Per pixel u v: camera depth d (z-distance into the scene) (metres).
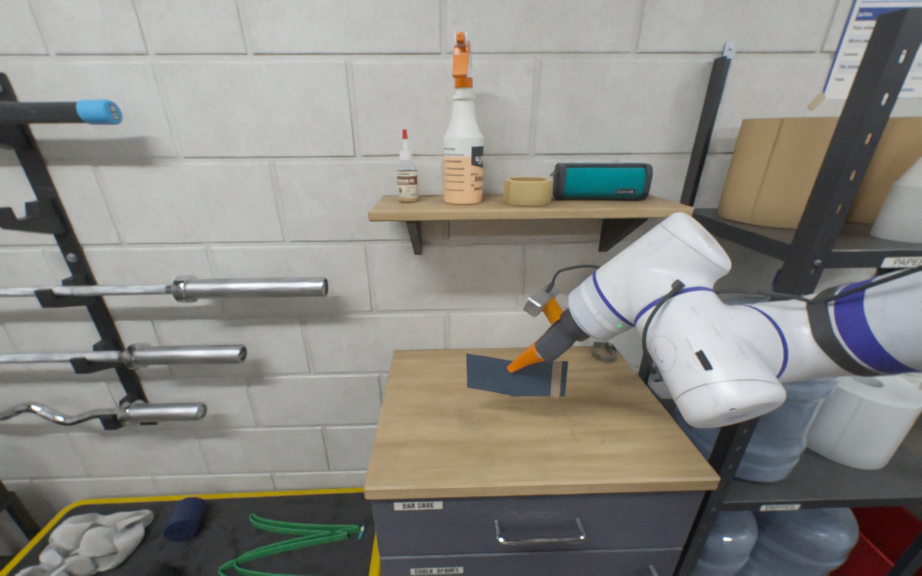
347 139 0.830
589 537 0.736
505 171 0.868
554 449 0.722
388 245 0.937
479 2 0.735
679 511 0.711
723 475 0.789
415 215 0.705
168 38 0.746
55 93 0.780
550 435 0.755
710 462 0.813
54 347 1.029
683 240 0.440
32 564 1.043
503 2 0.737
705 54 0.786
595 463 0.691
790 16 0.758
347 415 1.155
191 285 0.862
